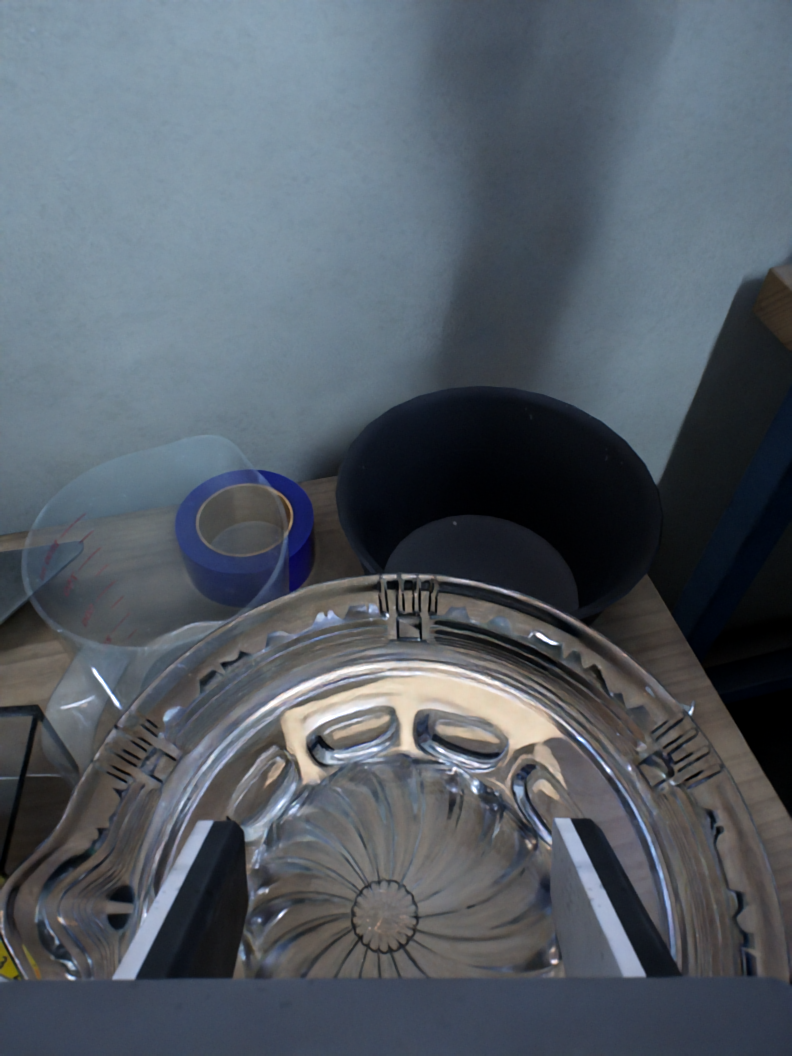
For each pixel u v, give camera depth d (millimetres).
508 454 534
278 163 433
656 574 883
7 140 390
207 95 399
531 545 551
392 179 457
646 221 525
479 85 430
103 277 456
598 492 503
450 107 435
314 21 386
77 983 92
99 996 90
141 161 414
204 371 523
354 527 440
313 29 389
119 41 371
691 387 662
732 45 450
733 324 619
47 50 367
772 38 453
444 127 442
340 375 555
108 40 370
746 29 445
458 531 558
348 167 445
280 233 464
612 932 117
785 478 639
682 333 612
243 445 580
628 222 522
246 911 156
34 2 352
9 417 510
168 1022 86
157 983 92
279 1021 86
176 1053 83
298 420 576
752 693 990
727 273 578
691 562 883
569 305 561
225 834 150
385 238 484
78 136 397
